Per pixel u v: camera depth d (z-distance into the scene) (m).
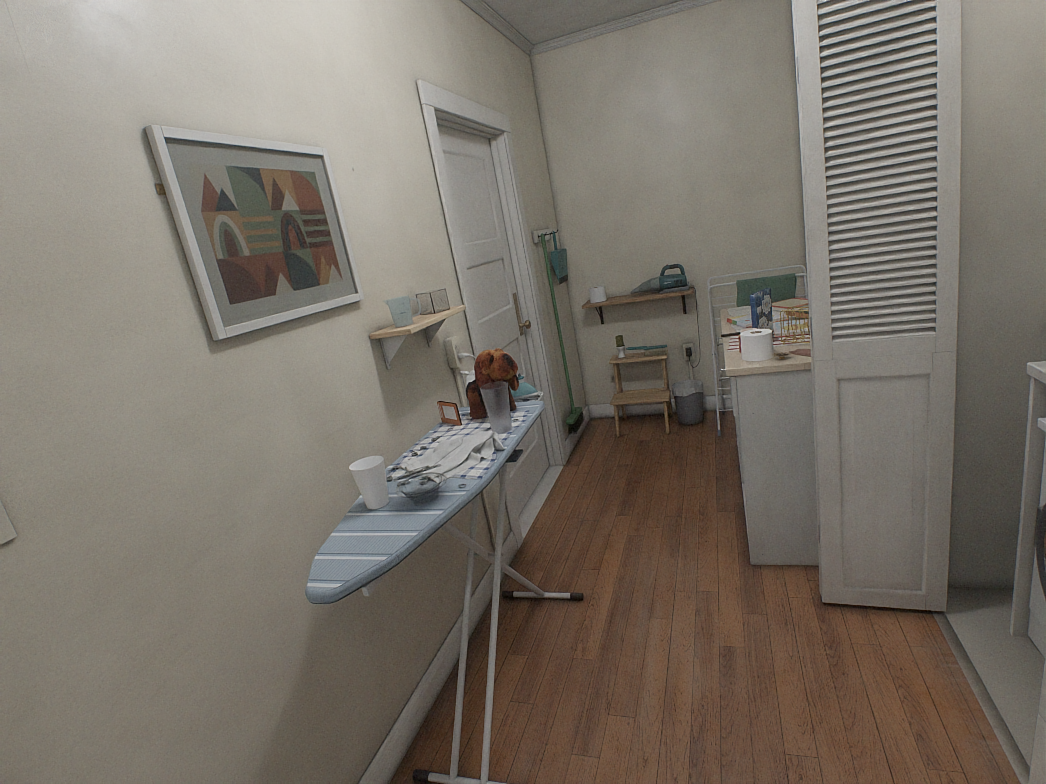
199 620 1.105
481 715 1.786
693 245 3.722
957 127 1.407
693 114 3.476
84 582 0.912
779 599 2.042
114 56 1.028
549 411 3.477
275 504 1.320
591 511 2.936
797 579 2.128
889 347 1.630
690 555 2.406
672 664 1.844
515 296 3.243
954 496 1.830
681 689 1.740
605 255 3.919
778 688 1.674
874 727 1.492
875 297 1.619
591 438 3.931
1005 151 1.507
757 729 1.557
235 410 1.234
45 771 0.831
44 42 0.913
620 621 2.091
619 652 1.941
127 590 0.977
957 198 1.455
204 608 1.118
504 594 2.347
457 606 2.120
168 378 1.088
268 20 1.419
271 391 1.338
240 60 1.321
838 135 1.529
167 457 1.072
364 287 1.728
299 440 1.412
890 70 1.424
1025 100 1.458
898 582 1.841
